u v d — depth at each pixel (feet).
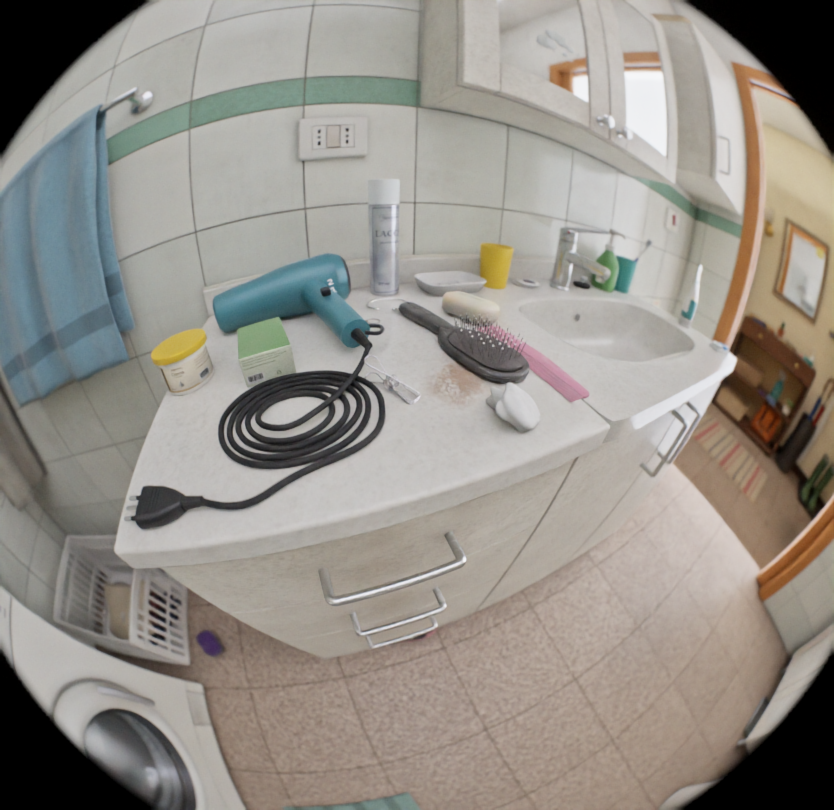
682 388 1.002
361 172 1.378
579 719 1.463
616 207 2.024
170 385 0.843
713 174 1.199
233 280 1.471
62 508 1.546
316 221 1.471
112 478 1.748
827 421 2.130
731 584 2.103
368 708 1.763
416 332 1.254
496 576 1.610
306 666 2.046
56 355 0.895
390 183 1.260
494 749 1.365
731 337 2.629
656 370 1.110
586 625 2.337
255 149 1.071
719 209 1.961
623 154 1.294
